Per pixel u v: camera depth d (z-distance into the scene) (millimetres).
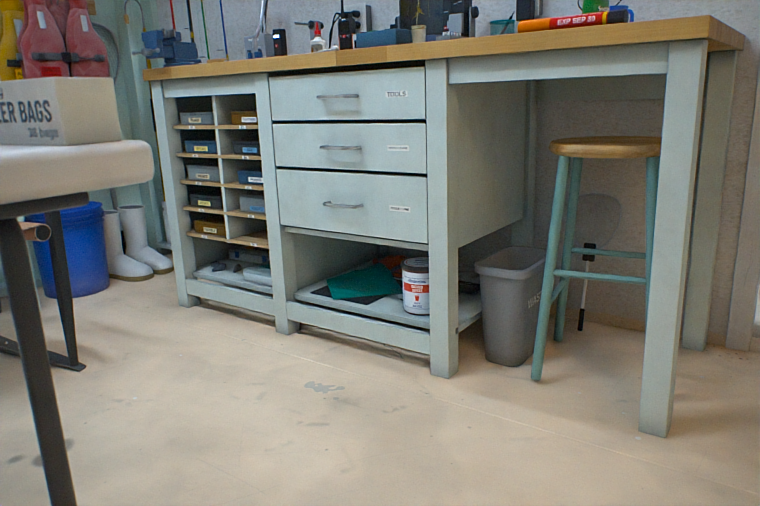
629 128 1831
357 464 1298
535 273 1661
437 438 1385
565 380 1637
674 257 1249
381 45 1626
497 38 1343
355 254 2298
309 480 1250
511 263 1890
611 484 1201
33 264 2733
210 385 1686
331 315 1881
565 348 1839
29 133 605
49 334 2113
